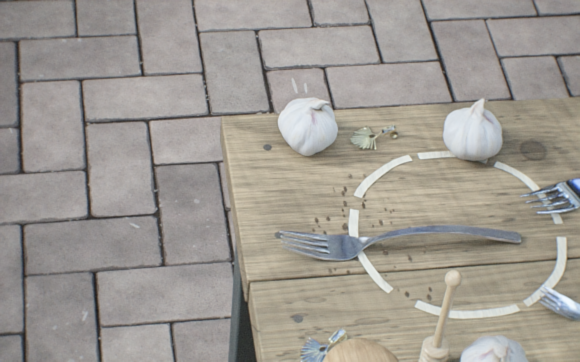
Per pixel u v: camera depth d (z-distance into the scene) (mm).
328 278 1127
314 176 1200
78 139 2312
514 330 1105
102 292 2106
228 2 2568
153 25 2511
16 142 2298
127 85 2404
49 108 2355
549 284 1138
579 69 2512
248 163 1205
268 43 2501
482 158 1212
